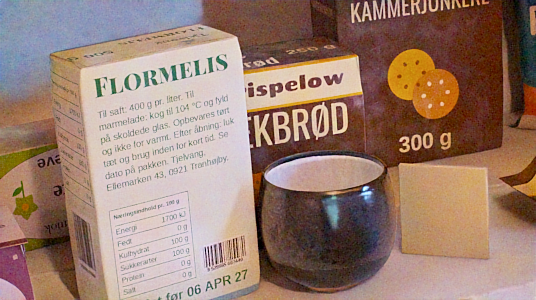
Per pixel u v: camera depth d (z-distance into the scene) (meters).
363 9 0.918
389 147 0.958
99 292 0.722
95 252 0.711
